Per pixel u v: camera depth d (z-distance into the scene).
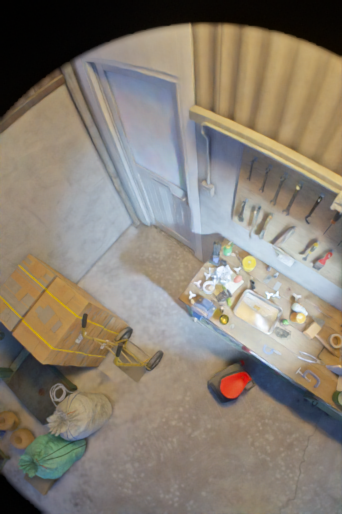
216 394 2.367
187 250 3.030
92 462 2.307
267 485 2.250
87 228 2.523
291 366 1.796
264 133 1.064
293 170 1.109
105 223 2.723
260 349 1.834
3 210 1.613
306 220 1.279
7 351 2.436
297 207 1.293
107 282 2.903
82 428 1.904
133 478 2.269
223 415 2.463
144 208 2.816
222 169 1.434
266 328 1.881
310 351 1.828
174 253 3.018
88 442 2.368
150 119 1.520
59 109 1.507
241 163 1.275
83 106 1.569
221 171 1.454
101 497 2.199
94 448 2.351
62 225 2.208
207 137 1.242
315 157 1.026
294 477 2.268
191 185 1.770
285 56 0.723
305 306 1.935
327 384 1.753
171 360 2.630
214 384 2.396
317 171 1.002
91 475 2.266
